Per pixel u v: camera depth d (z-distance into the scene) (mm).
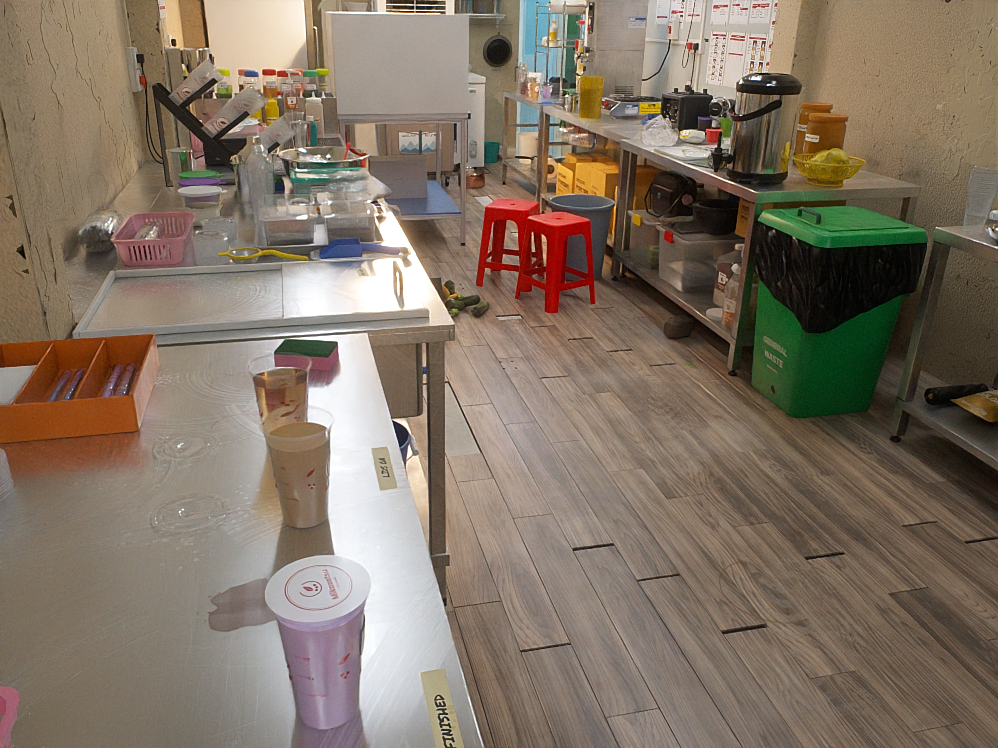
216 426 1261
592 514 2599
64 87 2445
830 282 2954
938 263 2787
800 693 1927
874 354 3177
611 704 1888
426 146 7071
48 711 750
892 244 2950
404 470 1149
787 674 1982
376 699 768
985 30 3223
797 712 1875
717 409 3300
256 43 5686
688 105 4811
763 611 2189
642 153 4296
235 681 786
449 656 821
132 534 1001
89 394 1295
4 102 1469
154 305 1942
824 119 3566
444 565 2125
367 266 2203
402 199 5751
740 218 3866
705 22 5312
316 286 2040
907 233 2959
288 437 995
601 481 2782
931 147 3542
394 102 5054
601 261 4814
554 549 2428
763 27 4684
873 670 1998
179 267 2163
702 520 2577
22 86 1579
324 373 1449
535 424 3157
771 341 3304
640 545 2452
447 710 757
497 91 8584
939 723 1851
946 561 2402
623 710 1872
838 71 4093
